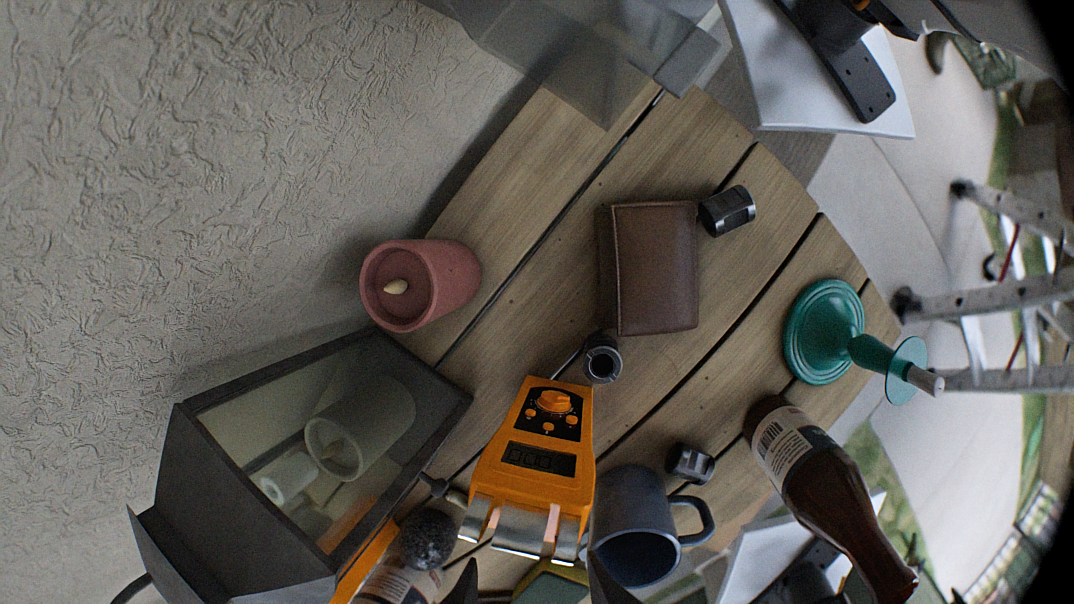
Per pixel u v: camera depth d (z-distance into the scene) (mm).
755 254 259
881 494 220
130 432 152
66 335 83
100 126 63
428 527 343
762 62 215
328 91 153
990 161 433
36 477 67
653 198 276
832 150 755
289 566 119
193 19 70
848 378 243
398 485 198
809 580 222
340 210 238
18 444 55
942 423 671
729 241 264
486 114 310
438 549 327
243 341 233
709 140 256
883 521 779
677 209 253
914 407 731
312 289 278
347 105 171
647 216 256
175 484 119
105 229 87
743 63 224
